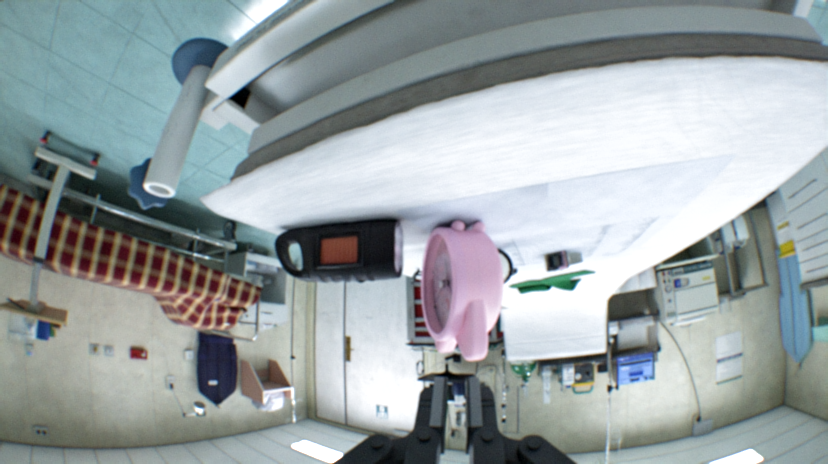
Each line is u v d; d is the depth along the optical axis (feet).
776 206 3.711
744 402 4.059
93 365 4.222
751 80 0.251
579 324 4.798
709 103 0.330
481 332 0.746
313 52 0.777
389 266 0.826
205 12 1.626
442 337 0.826
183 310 5.187
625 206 0.818
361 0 0.542
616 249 1.437
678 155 0.508
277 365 9.519
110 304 5.169
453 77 0.511
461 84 0.497
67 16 0.941
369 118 0.569
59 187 2.380
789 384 3.107
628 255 1.637
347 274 0.855
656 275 5.754
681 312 4.957
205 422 6.770
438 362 9.015
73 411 3.174
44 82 1.379
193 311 5.261
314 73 0.863
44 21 0.789
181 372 6.658
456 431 7.936
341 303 11.390
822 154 1.730
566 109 0.419
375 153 0.555
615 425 6.009
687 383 5.338
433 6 0.647
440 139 0.512
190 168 3.961
